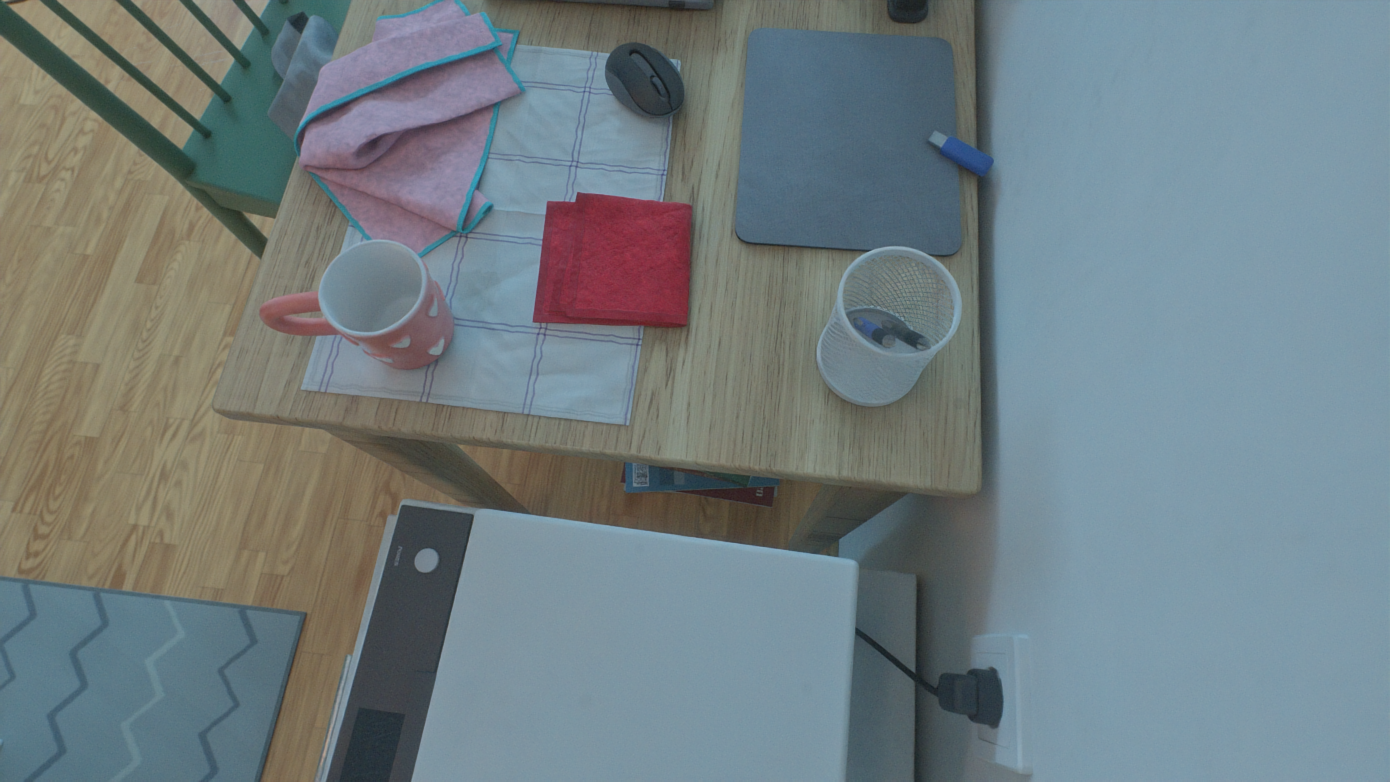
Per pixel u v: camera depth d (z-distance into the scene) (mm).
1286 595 259
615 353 561
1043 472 466
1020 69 584
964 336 566
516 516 527
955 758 571
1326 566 244
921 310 529
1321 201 262
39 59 782
